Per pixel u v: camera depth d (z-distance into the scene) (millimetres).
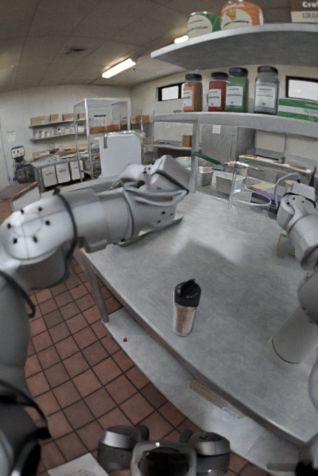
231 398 241
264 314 387
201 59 620
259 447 428
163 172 215
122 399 839
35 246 135
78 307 1428
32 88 3390
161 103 4605
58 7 853
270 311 392
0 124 3251
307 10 201
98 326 1287
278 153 2972
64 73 3050
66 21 1172
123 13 1249
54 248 145
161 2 1068
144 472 162
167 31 1766
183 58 624
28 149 4068
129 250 613
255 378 261
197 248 625
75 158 2772
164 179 222
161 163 228
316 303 156
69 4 861
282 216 263
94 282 912
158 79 4323
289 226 240
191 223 779
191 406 666
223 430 543
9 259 127
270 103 474
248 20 355
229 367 288
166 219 225
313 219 210
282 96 2500
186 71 3632
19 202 1616
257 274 508
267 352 300
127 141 1770
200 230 729
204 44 469
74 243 158
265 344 320
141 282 488
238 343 330
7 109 3213
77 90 4222
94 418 713
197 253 601
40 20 970
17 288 121
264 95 469
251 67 2619
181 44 504
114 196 192
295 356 240
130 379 956
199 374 291
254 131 3158
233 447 458
